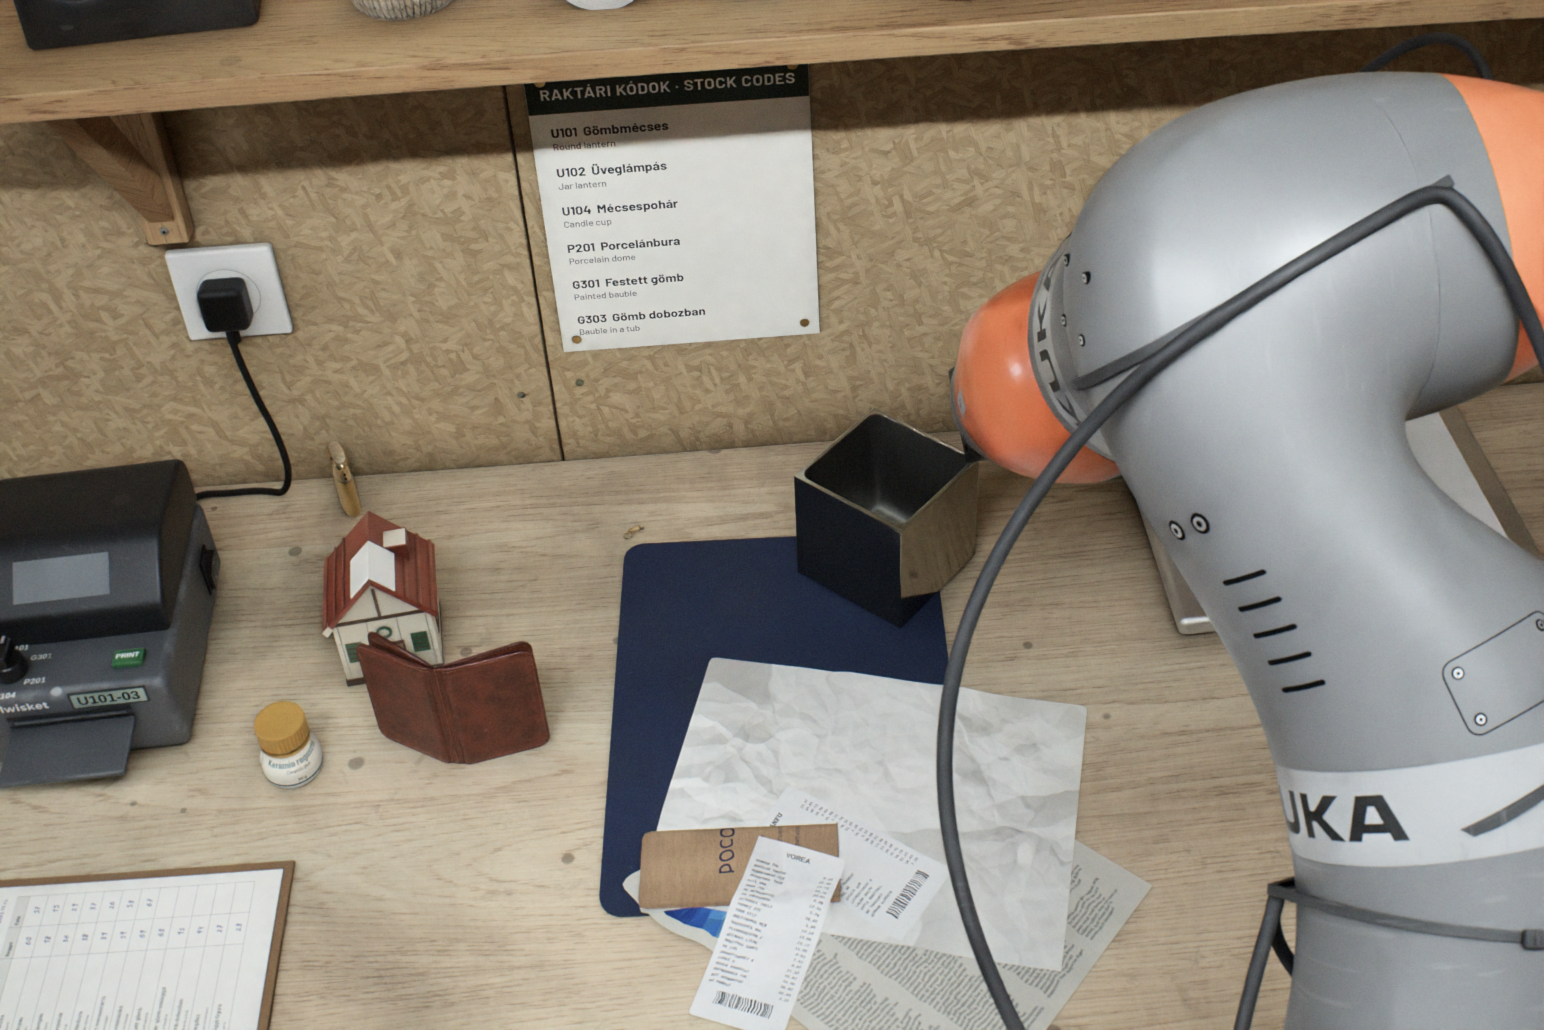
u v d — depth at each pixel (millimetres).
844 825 1134
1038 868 1103
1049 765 1171
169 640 1199
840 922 1074
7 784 1133
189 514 1287
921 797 1150
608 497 1413
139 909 1097
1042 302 842
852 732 1198
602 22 1062
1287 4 1048
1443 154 593
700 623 1291
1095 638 1266
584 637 1288
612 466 1444
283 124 1251
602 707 1232
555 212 1310
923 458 1315
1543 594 583
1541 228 594
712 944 1067
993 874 1099
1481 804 555
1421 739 564
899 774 1167
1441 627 565
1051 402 853
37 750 1156
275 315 1338
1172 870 1098
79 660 1184
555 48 1037
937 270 1369
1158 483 608
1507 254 581
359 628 1226
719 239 1335
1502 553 588
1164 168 604
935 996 1032
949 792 625
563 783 1177
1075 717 1205
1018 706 1215
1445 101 608
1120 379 607
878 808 1145
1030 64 1266
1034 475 1004
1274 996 1020
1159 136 626
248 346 1365
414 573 1240
